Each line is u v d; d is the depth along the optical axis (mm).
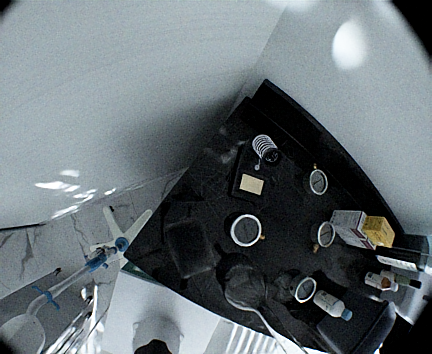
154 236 297
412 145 161
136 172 761
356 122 228
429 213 192
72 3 81
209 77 289
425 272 229
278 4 148
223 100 402
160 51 189
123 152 478
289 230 331
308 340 284
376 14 86
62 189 530
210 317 410
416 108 122
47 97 165
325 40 160
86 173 500
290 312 296
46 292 281
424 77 89
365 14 95
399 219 288
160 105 324
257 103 355
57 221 1020
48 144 259
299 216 339
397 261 248
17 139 194
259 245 317
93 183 638
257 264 310
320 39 163
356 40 128
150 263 286
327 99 240
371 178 290
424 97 104
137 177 865
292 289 292
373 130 210
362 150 261
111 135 354
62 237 1005
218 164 336
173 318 397
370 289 331
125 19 124
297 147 369
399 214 278
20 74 111
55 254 969
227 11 152
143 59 192
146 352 258
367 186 296
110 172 602
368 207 342
